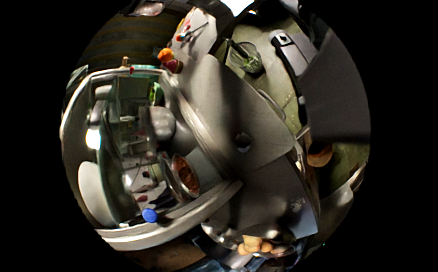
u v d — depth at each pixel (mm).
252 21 523
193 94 274
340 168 259
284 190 143
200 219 112
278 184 153
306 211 96
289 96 579
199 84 251
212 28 190
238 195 227
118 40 262
